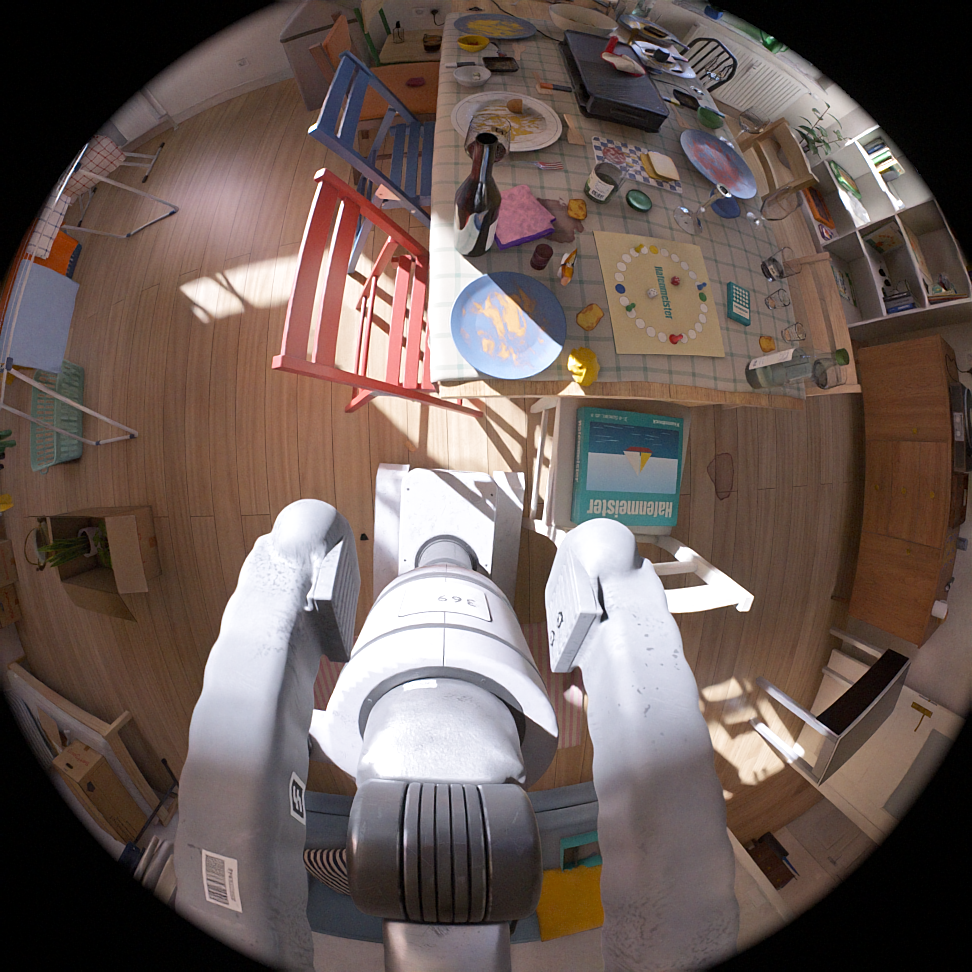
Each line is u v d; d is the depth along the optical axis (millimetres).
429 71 809
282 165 1206
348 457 1382
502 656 410
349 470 1386
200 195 1159
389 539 1290
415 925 139
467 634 433
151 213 1116
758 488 1576
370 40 649
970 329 601
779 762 1873
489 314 652
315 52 461
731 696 1688
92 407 1196
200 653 1373
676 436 964
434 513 1190
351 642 129
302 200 1249
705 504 1547
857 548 1731
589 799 1332
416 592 562
